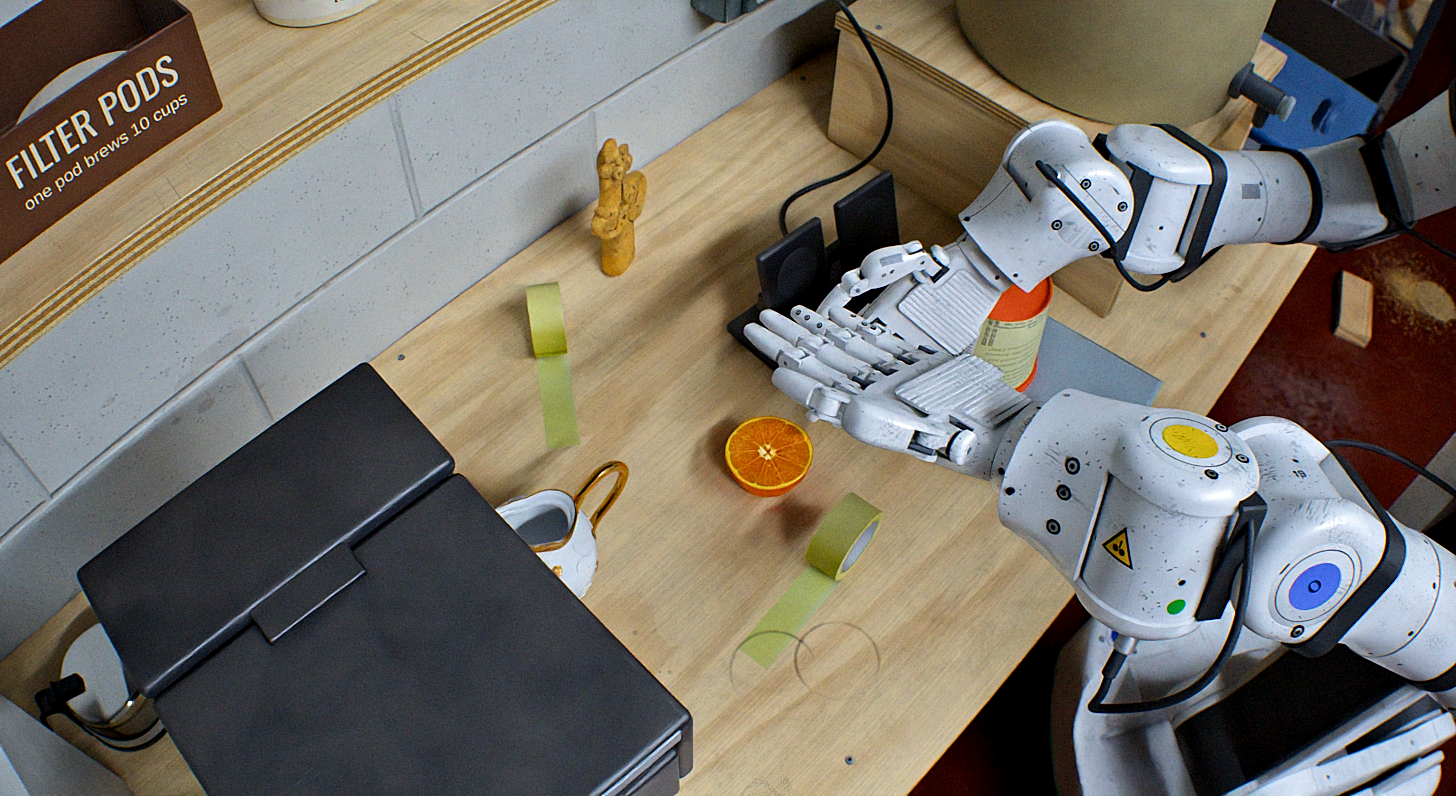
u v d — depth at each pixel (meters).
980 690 0.810
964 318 0.815
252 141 0.464
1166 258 0.778
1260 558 0.461
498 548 0.510
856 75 1.068
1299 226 0.822
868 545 0.873
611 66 0.991
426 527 0.515
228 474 0.516
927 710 0.801
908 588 0.860
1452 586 0.502
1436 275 2.349
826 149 1.154
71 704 0.709
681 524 0.889
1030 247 0.750
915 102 1.034
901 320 0.815
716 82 1.139
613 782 0.448
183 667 0.459
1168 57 0.858
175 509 0.503
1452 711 0.565
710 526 0.889
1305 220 0.819
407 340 0.991
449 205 0.940
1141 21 0.833
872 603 0.852
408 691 0.466
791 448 0.896
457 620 0.487
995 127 0.979
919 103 1.031
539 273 1.041
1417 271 2.352
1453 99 0.699
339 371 0.956
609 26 0.953
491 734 0.457
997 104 0.955
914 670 0.820
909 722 0.795
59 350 0.683
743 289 1.035
